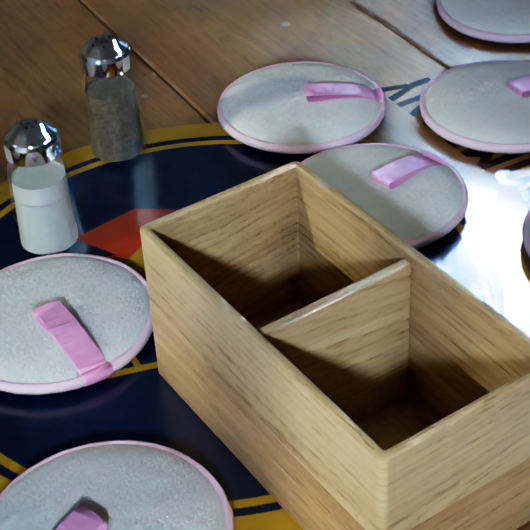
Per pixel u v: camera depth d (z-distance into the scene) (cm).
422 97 90.1
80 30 102.5
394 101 91.8
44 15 104.9
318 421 54.8
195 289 61.0
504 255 77.2
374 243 64.1
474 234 79.0
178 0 105.9
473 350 60.2
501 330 57.5
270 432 59.9
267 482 62.7
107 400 69.0
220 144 88.3
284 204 69.0
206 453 65.6
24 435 67.2
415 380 66.0
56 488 62.1
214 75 95.9
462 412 53.1
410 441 51.9
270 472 61.9
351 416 65.3
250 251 69.3
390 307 62.6
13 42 101.5
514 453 56.9
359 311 61.3
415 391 66.4
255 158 86.8
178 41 100.3
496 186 82.9
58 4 106.3
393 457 51.4
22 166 74.9
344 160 83.5
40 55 99.6
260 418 60.3
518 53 96.3
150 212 82.4
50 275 75.4
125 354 70.1
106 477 62.6
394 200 79.5
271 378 57.3
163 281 64.2
